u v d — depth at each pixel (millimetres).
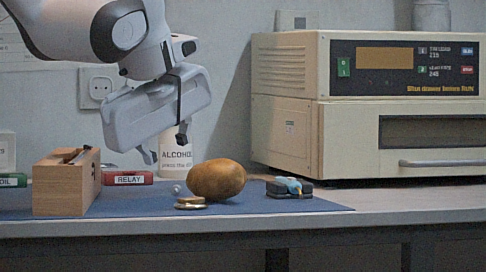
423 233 1893
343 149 2117
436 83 2182
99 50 1783
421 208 1870
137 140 1919
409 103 2145
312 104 2145
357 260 2685
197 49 1952
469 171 2184
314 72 2133
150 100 1920
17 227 1696
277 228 1797
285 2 2524
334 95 2132
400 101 2166
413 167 2116
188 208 1818
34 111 2401
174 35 1949
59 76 2410
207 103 2008
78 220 1720
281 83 2307
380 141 2133
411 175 2154
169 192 2059
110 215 1761
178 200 1834
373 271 2697
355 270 2686
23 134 2398
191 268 2586
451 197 2014
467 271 2759
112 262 2540
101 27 1773
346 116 2115
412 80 2169
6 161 2258
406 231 1889
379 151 2135
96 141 2437
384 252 2701
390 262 2707
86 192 1809
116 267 2543
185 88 1972
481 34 2201
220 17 2489
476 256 2763
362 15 2571
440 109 2161
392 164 2143
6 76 2382
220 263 2603
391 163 2142
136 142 1918
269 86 2374
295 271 2648
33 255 1738
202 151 2496
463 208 1877
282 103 2303
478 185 2200
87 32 1776
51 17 1820
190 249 1799
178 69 1973
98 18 1774
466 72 2193
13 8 1798
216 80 2495
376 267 2698
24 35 1848
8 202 1901
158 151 2325
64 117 2417
